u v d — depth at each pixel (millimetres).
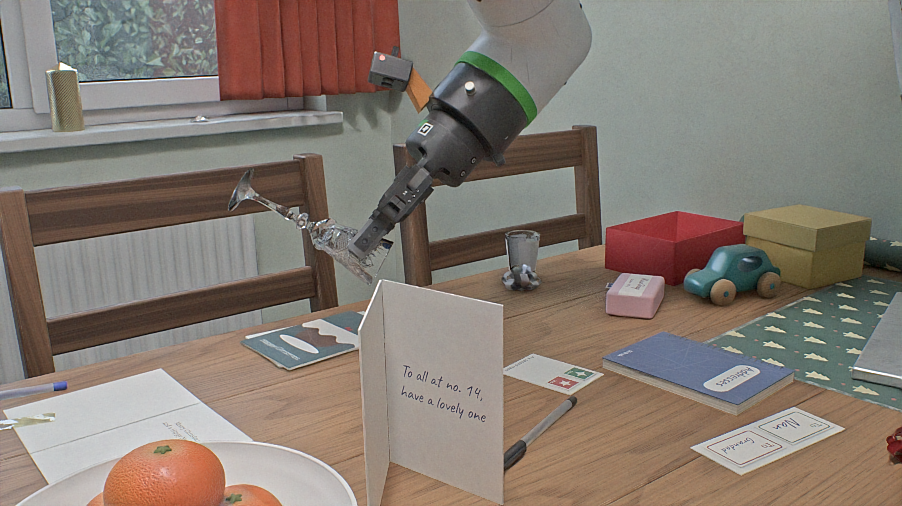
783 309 937
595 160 1407
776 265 1050
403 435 597
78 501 506
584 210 1421
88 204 923
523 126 836
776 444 619
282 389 746
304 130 2056
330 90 1971
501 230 1308
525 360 802
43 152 1692
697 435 642
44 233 897
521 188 1811
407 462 601
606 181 1598
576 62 841
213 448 553
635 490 568
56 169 1714
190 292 1007
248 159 1979
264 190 1056
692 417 673
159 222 975
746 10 1285
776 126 1278
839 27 1167
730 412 676
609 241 1109
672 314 930
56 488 502
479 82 800
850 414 670
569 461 607
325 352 823
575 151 1392
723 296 947
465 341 539
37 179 1695
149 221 968
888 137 1136
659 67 1445
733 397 682
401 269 2293
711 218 1164
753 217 1069
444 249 1242
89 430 667
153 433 659
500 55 803
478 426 549
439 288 1048
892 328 832
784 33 1239
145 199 963
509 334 877
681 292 1011
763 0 1258
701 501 549
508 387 741
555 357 810
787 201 1284
